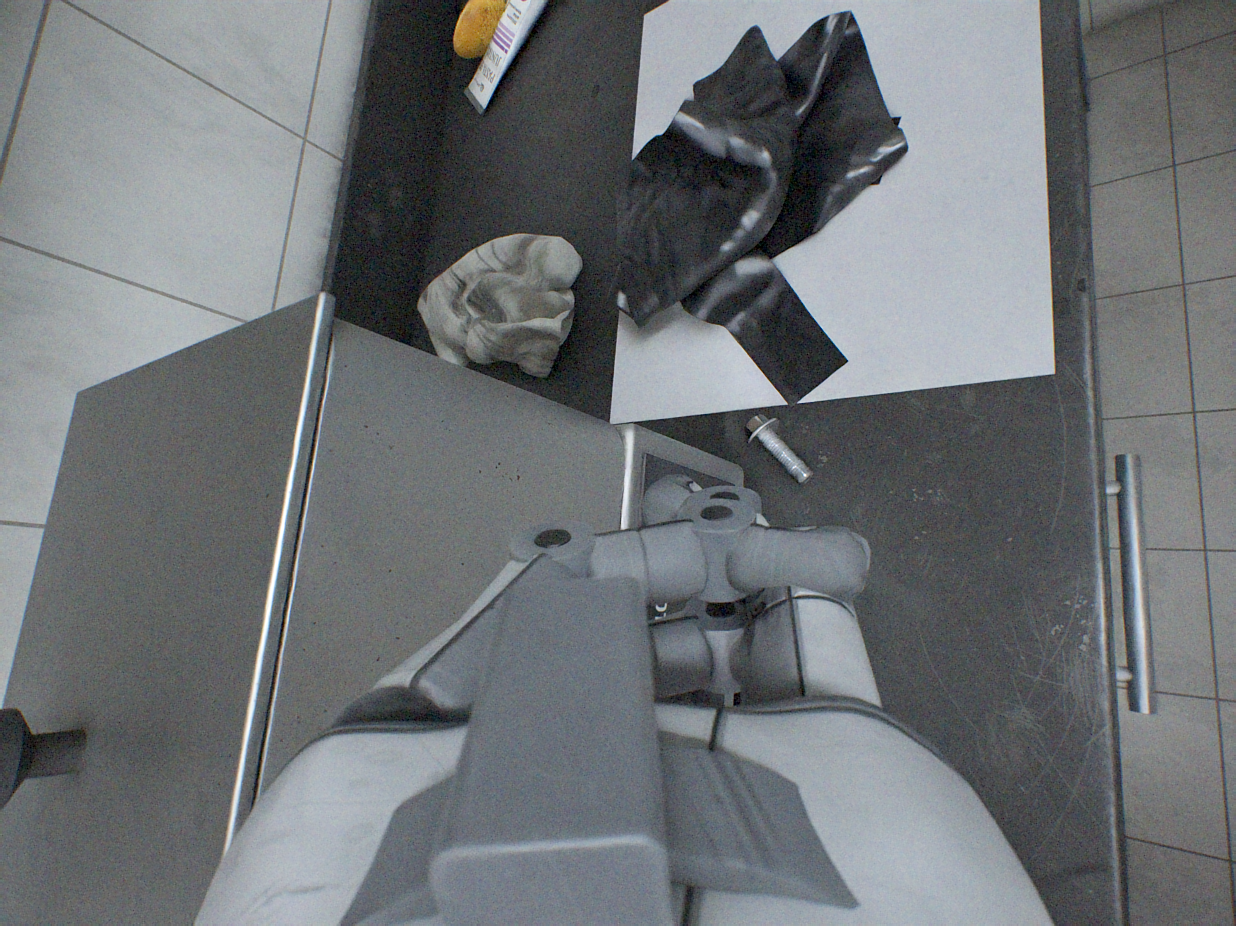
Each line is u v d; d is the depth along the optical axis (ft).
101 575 0.961
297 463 0.674
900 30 1.448
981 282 1.244
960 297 1.262
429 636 0.788
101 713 0.856
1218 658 3.004
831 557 0.407
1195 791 2.966
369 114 2.316
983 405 1.205
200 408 0.850
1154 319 3.391
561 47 2.199
